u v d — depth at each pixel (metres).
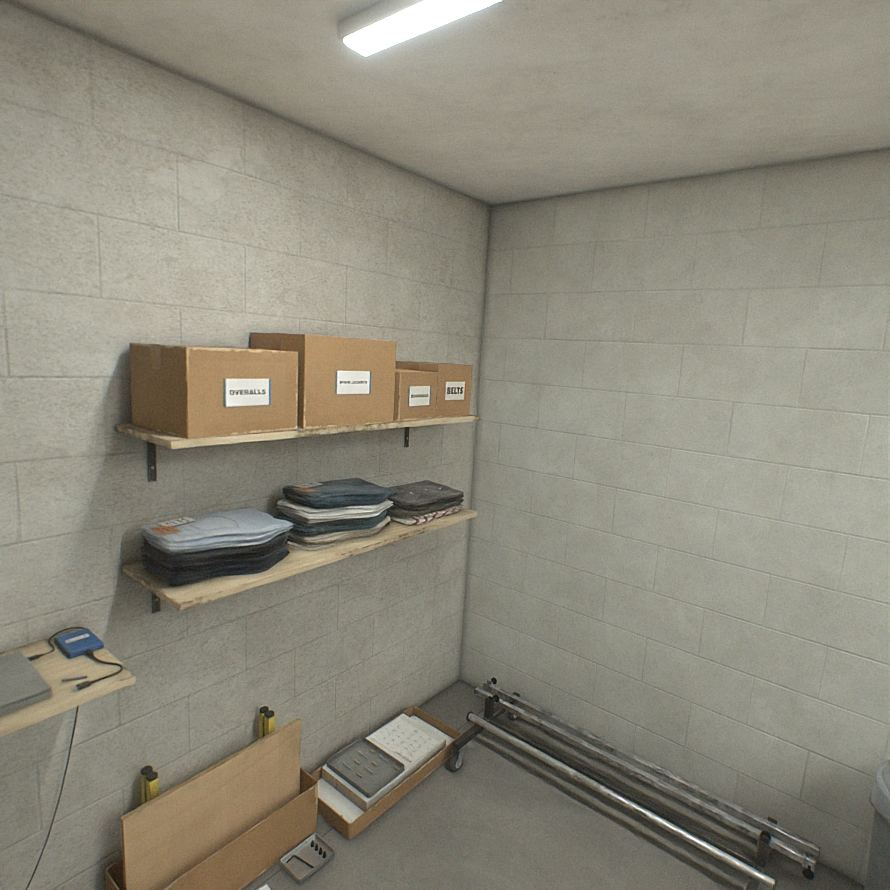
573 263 2.396
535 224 2.492
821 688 1.964
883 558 1.819
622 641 2.417
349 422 1.738
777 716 2.060
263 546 1.562
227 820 1.816
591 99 1.510
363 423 1.782
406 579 2.556
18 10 1.224
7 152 1.245
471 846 2.003
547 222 2.455
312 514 1.738
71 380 1.406
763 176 1.930
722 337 2.058
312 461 2.036
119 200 1.430
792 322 1.916
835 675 1.934
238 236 1.691
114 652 1.588
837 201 1.808
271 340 1.679
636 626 2.371
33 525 1.389
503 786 2.292
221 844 1.811
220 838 1.805
